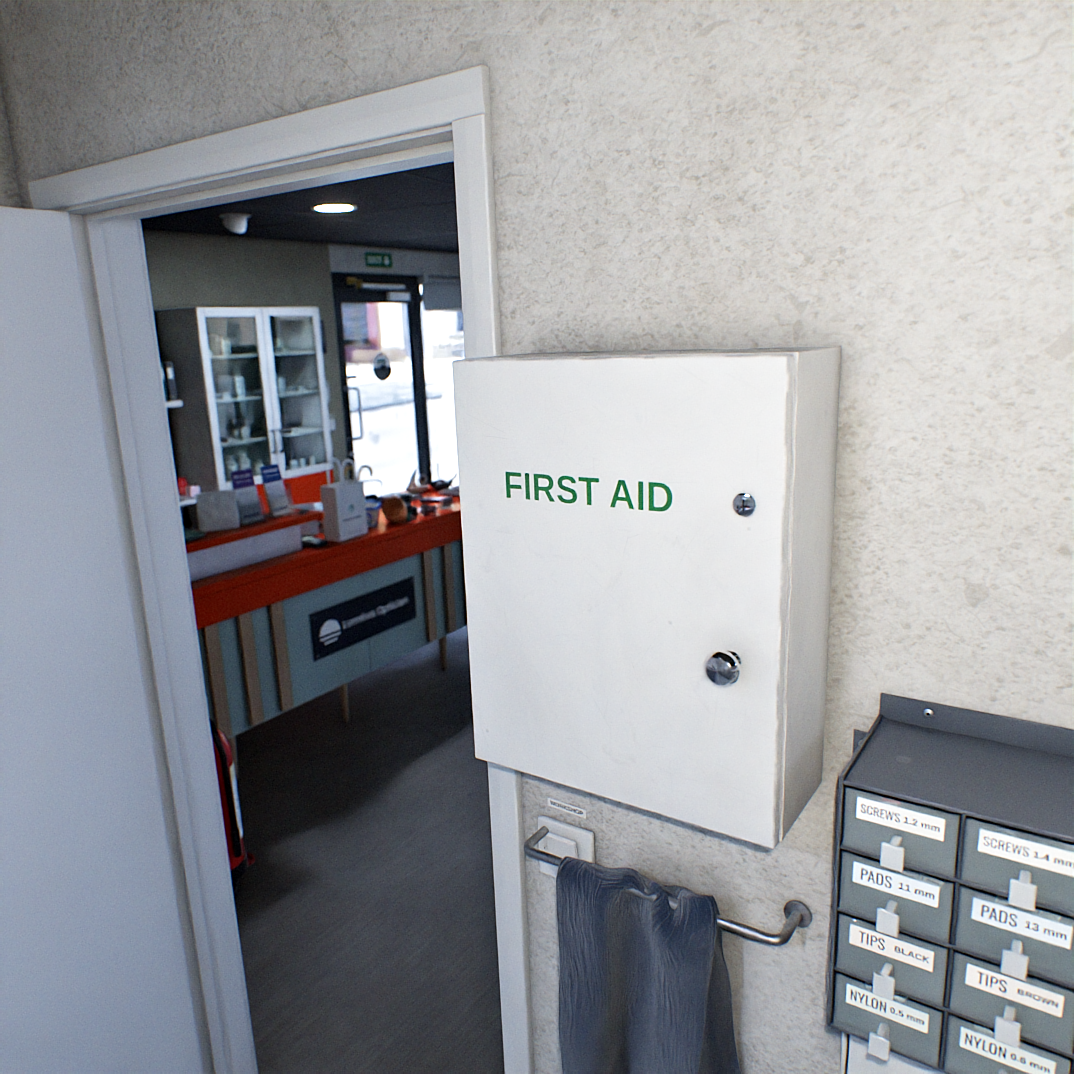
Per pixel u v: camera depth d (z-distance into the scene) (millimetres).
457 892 2871
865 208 786
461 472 929
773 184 827
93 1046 1694
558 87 931
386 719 4189
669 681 838
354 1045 2267
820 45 778
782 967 1011
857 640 877
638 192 906
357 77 1082
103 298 1592
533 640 923
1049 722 792
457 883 2918
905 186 764
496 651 957
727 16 818
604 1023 1071
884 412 815
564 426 843
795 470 746
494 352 1038
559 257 975
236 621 3486
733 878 1023
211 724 2050
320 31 1100
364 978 2502
